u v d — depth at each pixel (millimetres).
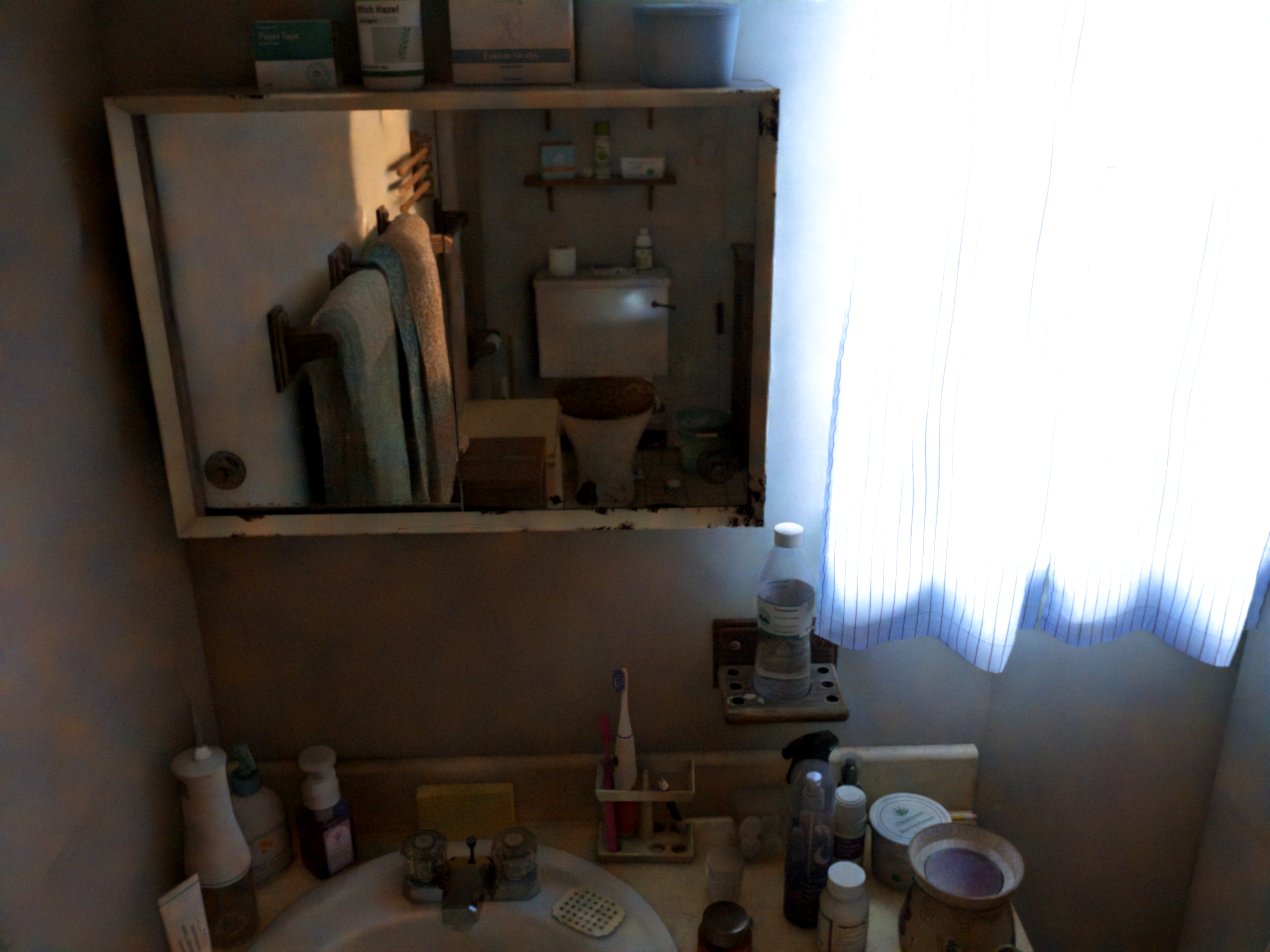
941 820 1348
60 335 1031
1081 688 1434
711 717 1434
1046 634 1403
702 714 1432
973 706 1439
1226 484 1188
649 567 1353
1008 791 1490
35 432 983
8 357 940
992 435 1163
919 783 1454
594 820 1461
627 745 1371
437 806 1411
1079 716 1449
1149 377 1162
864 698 1430
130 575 1173
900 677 1420
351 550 1335
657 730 1439
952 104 1075
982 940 1159
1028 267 1080
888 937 1280
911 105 1043
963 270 1151
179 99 1030
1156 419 1210
